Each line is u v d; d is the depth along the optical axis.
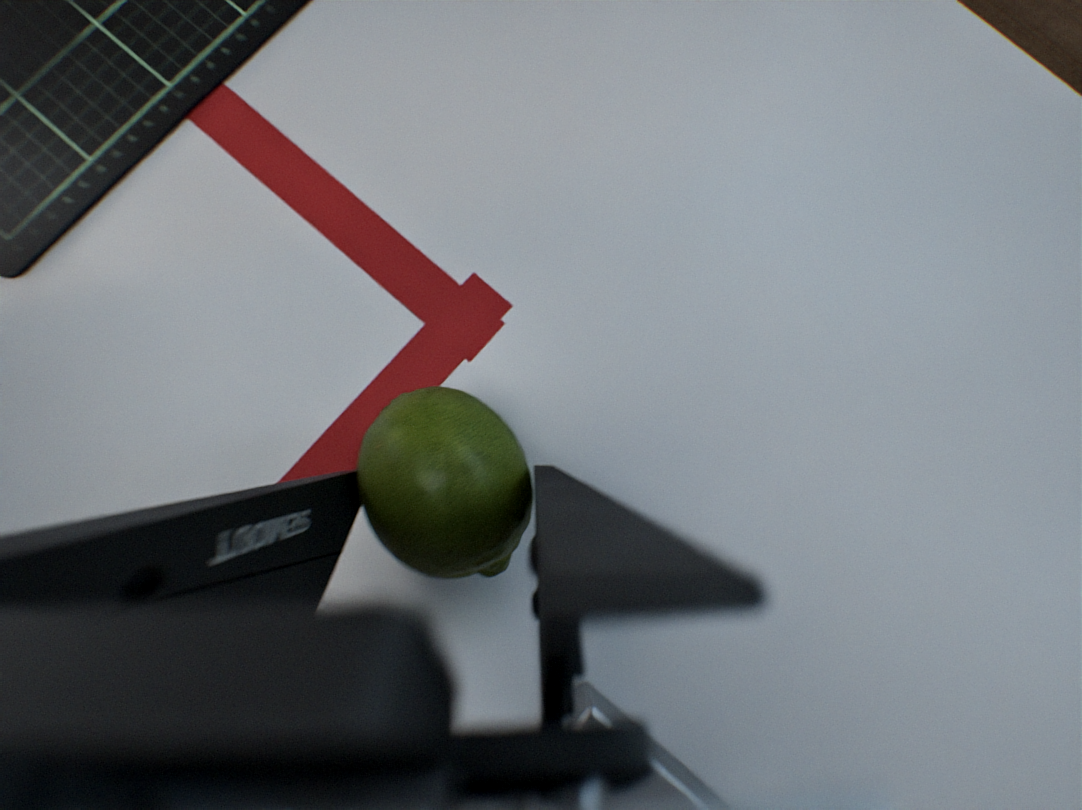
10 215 0.158
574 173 0.169
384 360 0.159
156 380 0.156
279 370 0.158
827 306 0.167
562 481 0.087
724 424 0.161
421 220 0.166
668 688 0.150
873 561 0.157
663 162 0.171
